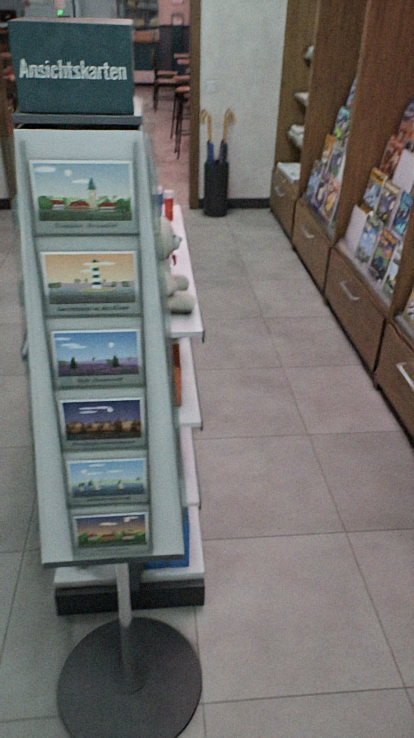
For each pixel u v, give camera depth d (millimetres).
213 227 5236
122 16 15396
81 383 1044
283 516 2333
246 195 5657
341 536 2253
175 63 12810
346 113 4094
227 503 2385
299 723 1676
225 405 2957
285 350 3434
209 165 5240
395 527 2299
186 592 1940
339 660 1835
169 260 1753
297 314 3830
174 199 5925
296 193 4681
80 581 1907
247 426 2816
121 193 896
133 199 902
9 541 2198
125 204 904
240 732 1651
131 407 1078
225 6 4825
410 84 3261
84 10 15333
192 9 4802
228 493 2433
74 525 1198
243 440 2726
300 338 3560
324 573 2107
